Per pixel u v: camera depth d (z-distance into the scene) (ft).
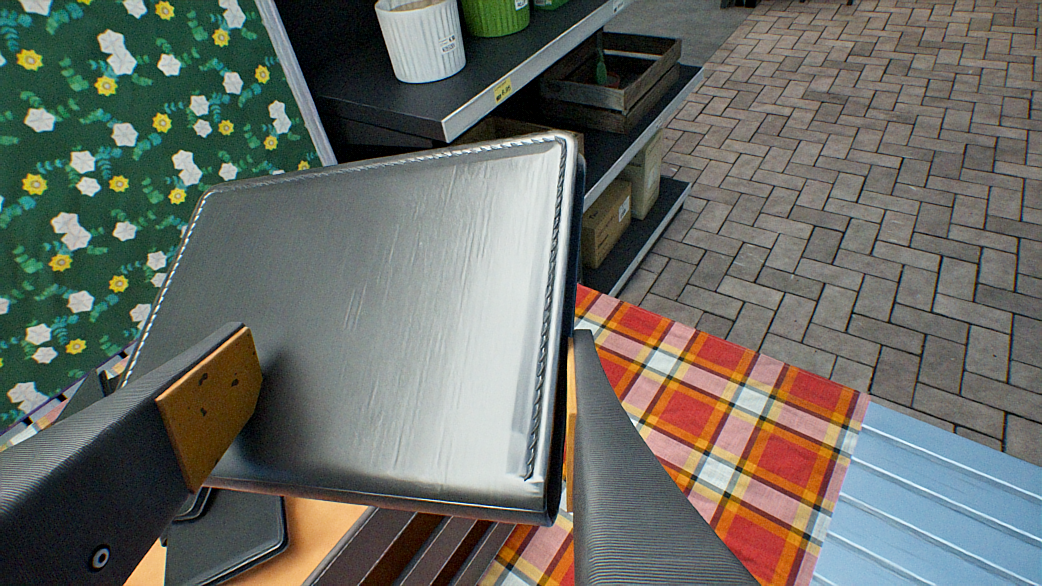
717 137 8.952
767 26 11.973
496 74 3.293
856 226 6.998
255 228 0.462
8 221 2.225
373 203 0.424
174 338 0.437
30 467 0.232
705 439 2.008
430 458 0.312
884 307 6.004
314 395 0.361
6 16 2.025
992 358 5.383
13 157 2.172
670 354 2.306
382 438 0.329
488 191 0.387
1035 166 7.419
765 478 1.877
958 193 7.215
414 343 0.351
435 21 3.118
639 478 0.219
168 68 2.503
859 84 9.623
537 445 0.296
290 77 2.941
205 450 0.322
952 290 6.058
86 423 0.261
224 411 0.340
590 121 5.469
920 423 1.953
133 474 0.272
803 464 1.895
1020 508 1.712
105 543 0.255
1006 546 1.641
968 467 1.822
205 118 2.704
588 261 6.266
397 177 0.429
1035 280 6.013
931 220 6.905
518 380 0.316
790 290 6.358
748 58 10.935
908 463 1.856
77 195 2.384
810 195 7.568
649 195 6.785
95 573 0.250
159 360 0.432
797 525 1.755
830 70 10.138
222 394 0.338
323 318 0.389
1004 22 10.668
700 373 2.219
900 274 6.339
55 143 2.264
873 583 1.615
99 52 2.281
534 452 0.295
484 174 0.397
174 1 2.436
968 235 6.635
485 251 0.364
